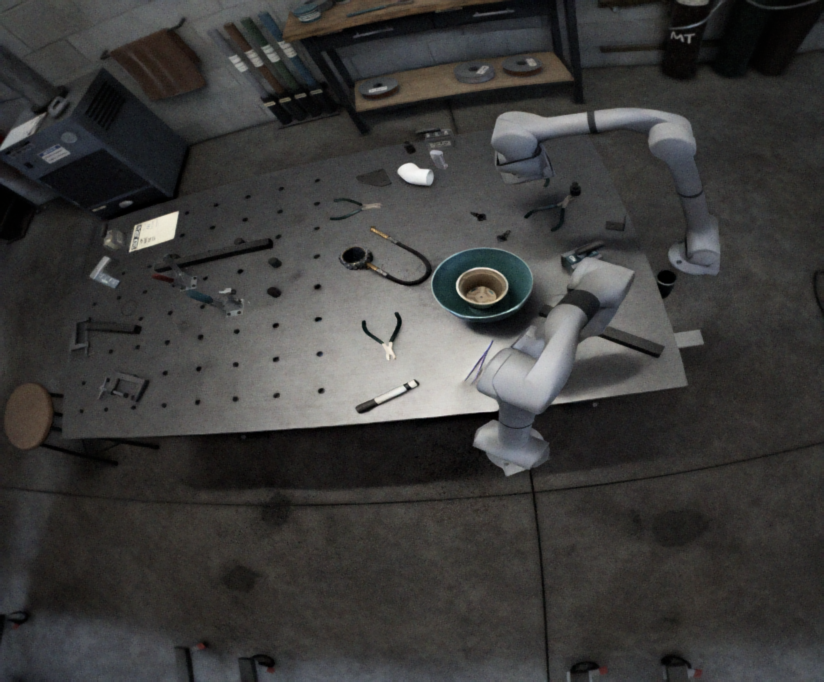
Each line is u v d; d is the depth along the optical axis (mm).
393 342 1071
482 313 1042
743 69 2058
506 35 2138
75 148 2027
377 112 2575
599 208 1075
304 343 1122
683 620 1319
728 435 1558
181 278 1259
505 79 2174
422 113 2488
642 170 2040
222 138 2835
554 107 2302
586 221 1070
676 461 1577
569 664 1349
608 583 1460
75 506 2093
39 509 2145
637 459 1618
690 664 1206
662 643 1301
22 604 1948
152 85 2158
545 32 2101
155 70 2032
